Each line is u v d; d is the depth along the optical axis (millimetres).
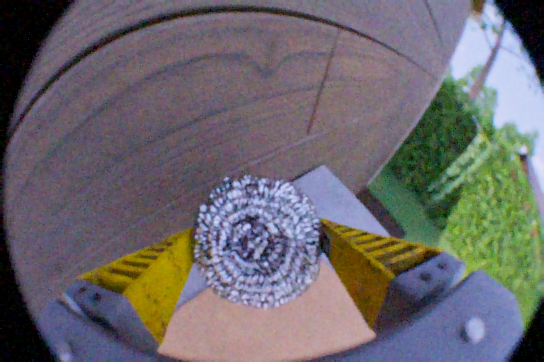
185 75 74
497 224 819
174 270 69
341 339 157
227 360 127
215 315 157
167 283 59
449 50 363
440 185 1456
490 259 948
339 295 190
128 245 130
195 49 66
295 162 251
